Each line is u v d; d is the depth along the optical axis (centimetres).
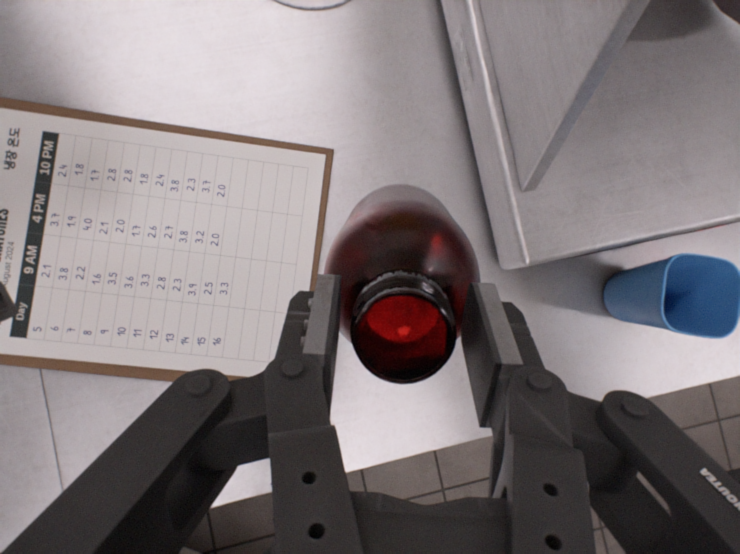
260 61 47.3
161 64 46.5
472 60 42.7
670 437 10.0
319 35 48.0
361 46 48.3
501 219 43.6
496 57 40.5
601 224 41.6
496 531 8.2
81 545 7.6
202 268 45.3
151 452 9.0
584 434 10.6
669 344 49.5
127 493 8.3
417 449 46.7
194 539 127.8
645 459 9.6
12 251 43.9
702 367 49.7
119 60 46.2
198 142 45.9
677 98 42.9
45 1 45.8
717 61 43.4
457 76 49.0
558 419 10.2
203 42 46.9
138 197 45.1
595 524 137.5
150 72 46.3
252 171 46.2
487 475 135.5
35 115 44.7
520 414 10.3
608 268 49.4
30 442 43.7
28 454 43.6
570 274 49.0
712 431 142.0
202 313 45.1
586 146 41.9
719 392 142.8
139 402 44.7
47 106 45.0
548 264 48.8
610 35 26.7
